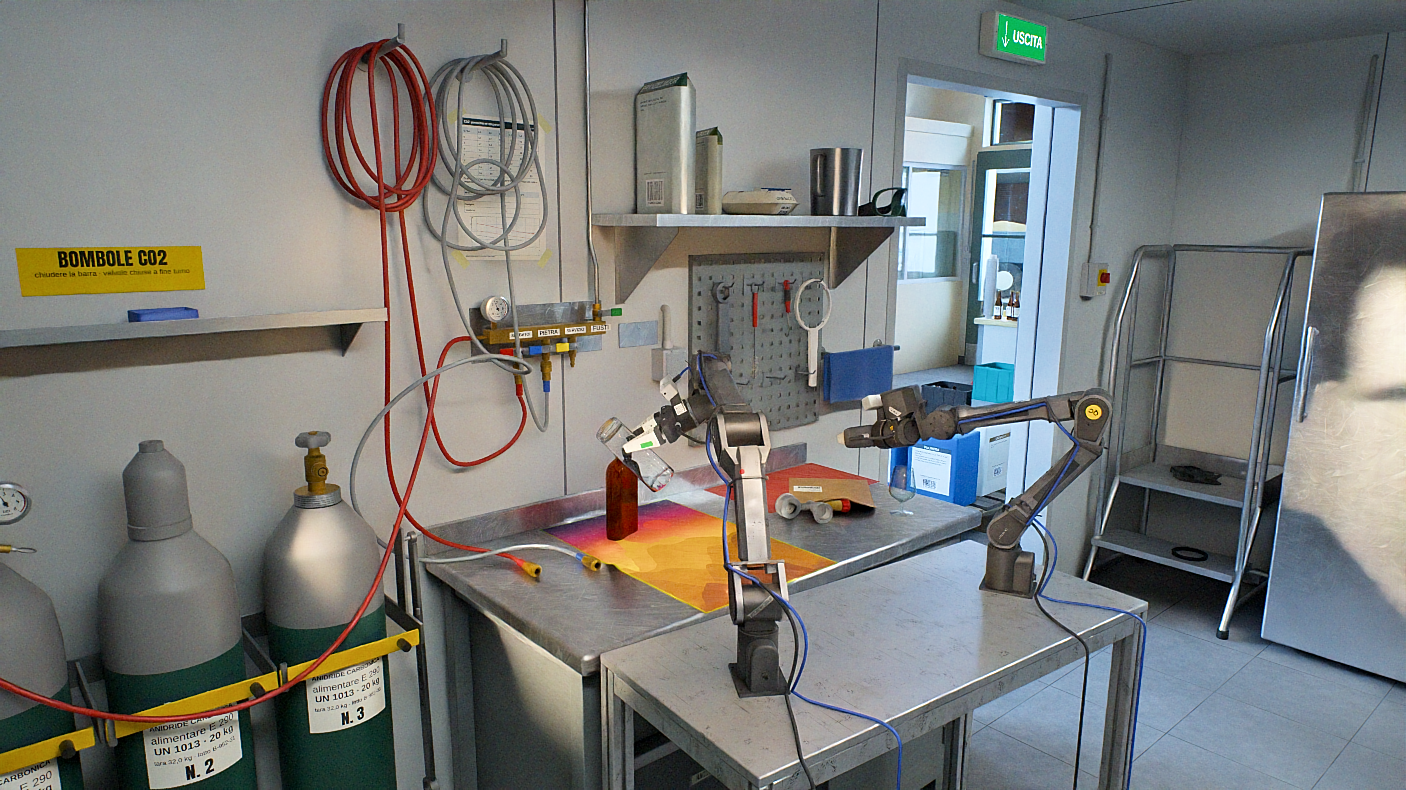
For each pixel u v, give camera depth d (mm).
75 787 1411
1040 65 3242
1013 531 1710
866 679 1415
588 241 2084
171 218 1540
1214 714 3016
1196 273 4118
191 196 1554
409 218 1811
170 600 1420
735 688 1385
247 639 1642
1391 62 3494
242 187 1604
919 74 2794
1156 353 4279
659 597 1726
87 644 1554
